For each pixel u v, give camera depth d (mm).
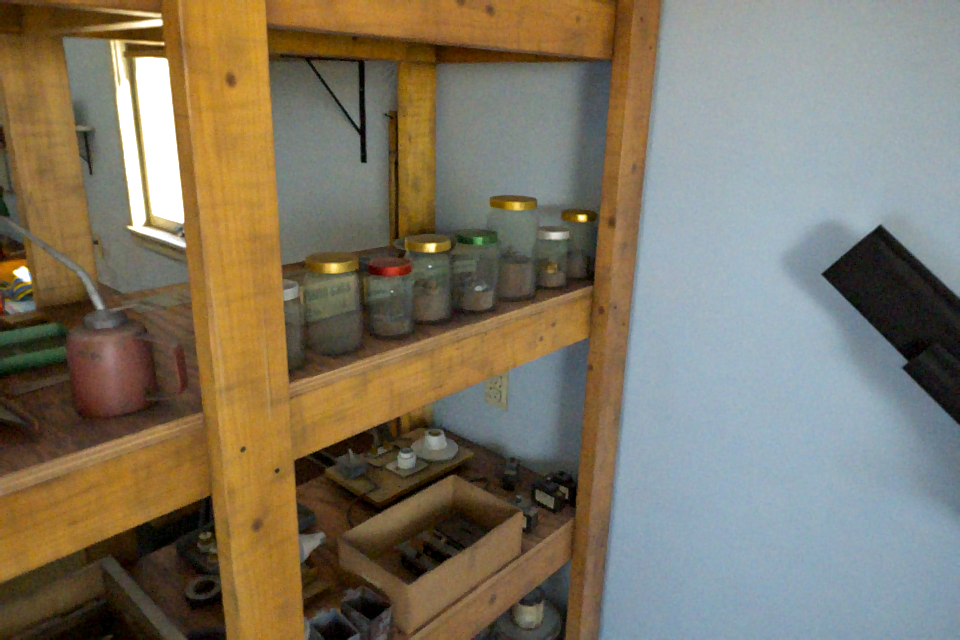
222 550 809
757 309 1230
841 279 1047
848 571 1219
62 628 981
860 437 1158
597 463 1425
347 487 1528
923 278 981
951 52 967
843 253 1116
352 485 1517
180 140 665
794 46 1100
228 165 683
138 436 717
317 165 2019
